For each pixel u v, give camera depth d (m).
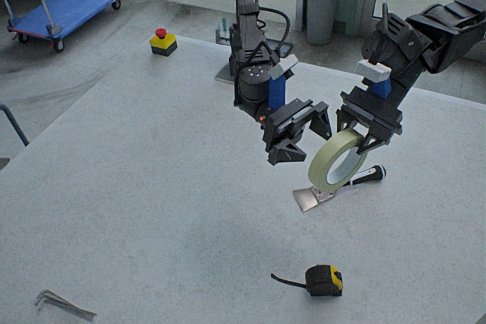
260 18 3.277
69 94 2.703
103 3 3.254
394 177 0.995
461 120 1.123
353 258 0.851
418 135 1.091
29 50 3.144
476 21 0.571
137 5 3.556
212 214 0.947
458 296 0.778
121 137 1.147
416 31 0.589
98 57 3.001
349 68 2.739
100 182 1.034
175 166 1.059
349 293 0.799
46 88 2.768
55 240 0.919
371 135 0.607
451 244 0.859
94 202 0.990
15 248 0.907
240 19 0.780
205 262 0.862
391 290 0.798
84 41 3.177
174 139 1.130
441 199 0.942
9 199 1.010
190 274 0.845
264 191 0.986
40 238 0.924
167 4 3.536
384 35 0.510
